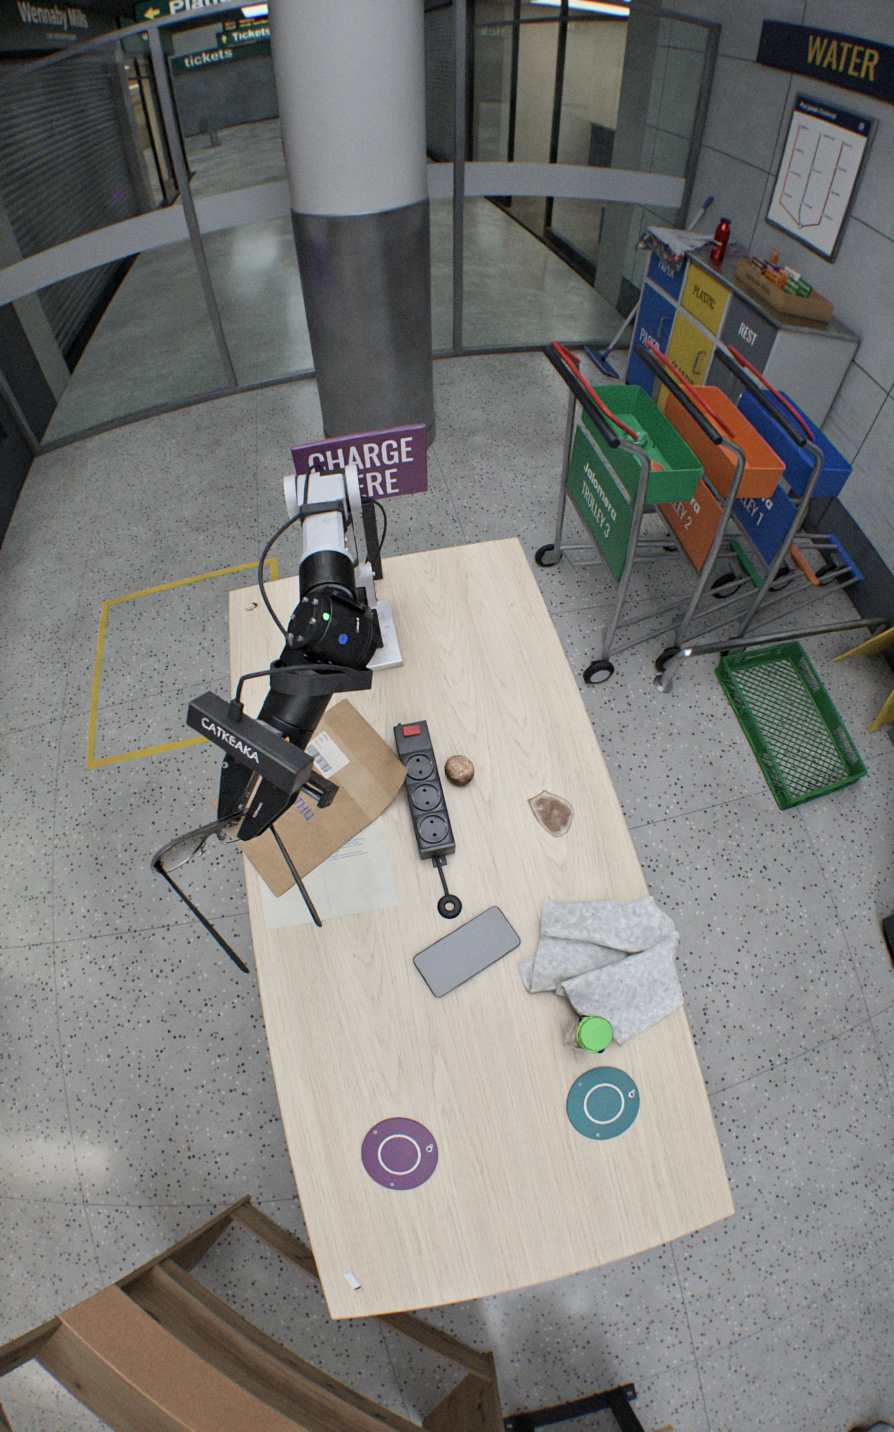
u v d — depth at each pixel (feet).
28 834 6.282
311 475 2.186
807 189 5.291
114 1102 4.986
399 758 3.151
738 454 4.432
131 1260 4.197
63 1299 3.840
